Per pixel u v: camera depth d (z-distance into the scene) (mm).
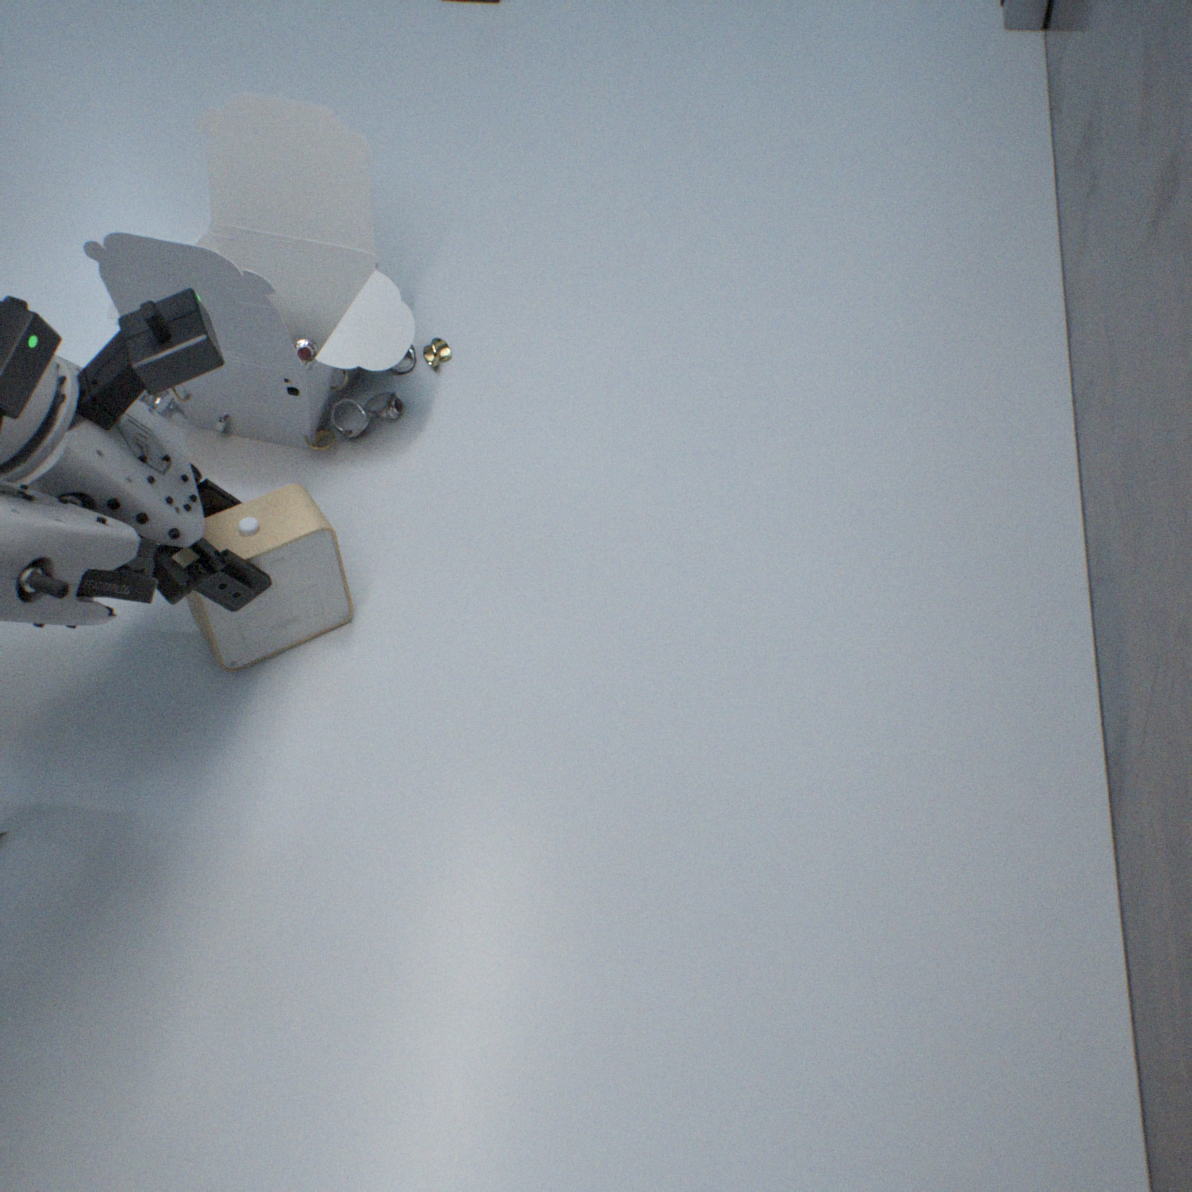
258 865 872
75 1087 789
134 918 852
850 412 1112
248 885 863
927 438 1092
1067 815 882
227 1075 791
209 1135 771
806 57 1435
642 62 1436
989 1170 751
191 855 877
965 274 1215
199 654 975
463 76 1427
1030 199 1278
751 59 1435
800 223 1265
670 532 1037
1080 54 1234
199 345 783
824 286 1210
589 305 1201
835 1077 782
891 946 830
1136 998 796
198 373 795
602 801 895
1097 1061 786
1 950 841
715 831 879
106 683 962
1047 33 1433
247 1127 773
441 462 1087
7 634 990
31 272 1242
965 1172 750
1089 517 1017
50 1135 774
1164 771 774
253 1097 783
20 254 1258
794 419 1109
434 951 833
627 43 1459
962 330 1170
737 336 1172
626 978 820
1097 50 1159
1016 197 1280
